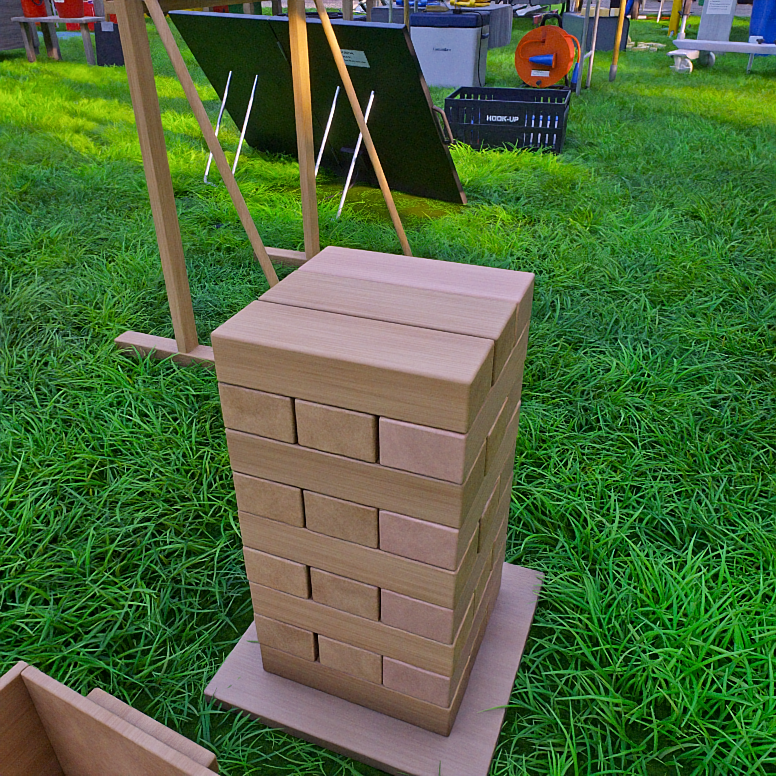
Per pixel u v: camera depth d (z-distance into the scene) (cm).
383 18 589.9
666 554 89.8
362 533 59.6
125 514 96.5
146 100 111.4
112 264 173.6
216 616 82.7
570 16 575.8
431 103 194.8
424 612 61.6
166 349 135.5
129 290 165.0
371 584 62.4
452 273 64.7
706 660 73.9
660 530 96.5
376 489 56.5
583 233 192.8
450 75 410.5
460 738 69.5
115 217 204.7
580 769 67.5
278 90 233.7
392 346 52.8
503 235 188.0
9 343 137.2
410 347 52.7
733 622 78.6
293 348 52.8
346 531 60.2
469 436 51.6
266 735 71.7
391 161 227.3
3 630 77.8
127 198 224.7
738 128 312.9
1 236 197.7
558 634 80.4
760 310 153.9
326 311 58.5
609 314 151.1
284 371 54.0
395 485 55.6
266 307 58.8
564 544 90.2
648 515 97.7
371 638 66.2
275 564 66.2
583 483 100.6
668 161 261.5
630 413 117.4
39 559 89.0
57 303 149.8
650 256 183.2
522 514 98.2
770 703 72.0
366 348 52.6
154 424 111.7
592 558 91.6
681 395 118.9
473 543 62.1
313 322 56.4
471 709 72.1
